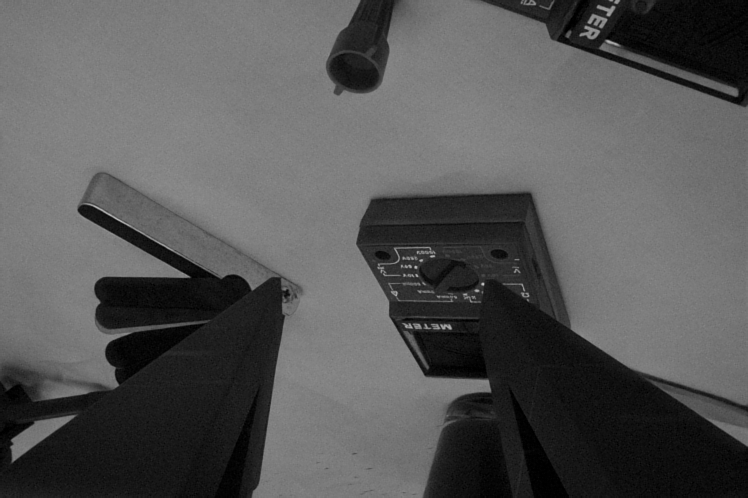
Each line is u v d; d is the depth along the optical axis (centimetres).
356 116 31.2
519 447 11.8
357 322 44.2
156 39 30.3
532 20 25.8
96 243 43.6
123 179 38.2
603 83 27.2
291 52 29.3
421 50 27.8
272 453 64.1
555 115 28.9
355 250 38.6
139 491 8.2
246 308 12.2
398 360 46.7
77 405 59.3
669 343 39.0
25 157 38.6
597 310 38.1
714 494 8.3
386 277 35.0
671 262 34.0
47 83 33.8
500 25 26.3
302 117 31.9
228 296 40.0
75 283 48.0
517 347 11.7
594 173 30.8
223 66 30.6
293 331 46.7
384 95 30.0
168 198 38.6
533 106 28.8
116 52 31.4
